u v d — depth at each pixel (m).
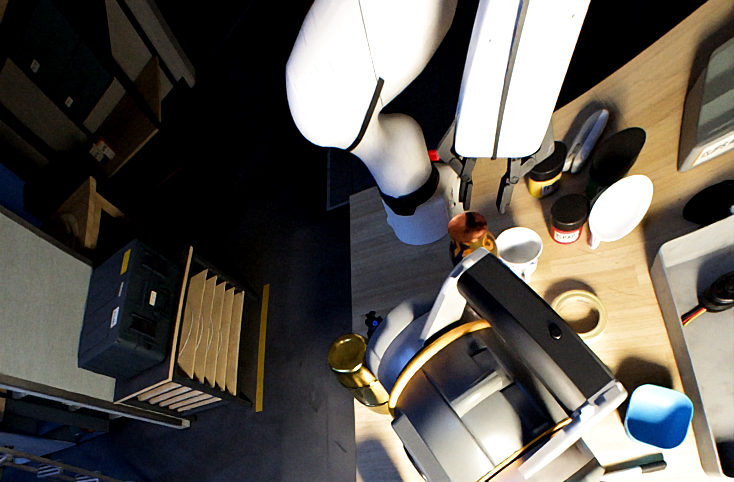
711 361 0.457
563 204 0.516
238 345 1.877
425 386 0.331
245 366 2.031
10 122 2.641
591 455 0.299
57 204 3.367
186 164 2.745
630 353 0.513
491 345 0.316
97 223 1.833
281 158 2.169
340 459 1.707
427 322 0.316
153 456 2.356
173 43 2.633
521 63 0.273
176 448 2.240
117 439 2.628
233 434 2.016
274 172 2.179
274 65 2.313
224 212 2.367
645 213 0.513
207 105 2.684
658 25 0.885
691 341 0.470
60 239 1.825
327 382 1.777
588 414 0.218
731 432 0.440
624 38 0.914
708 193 0.480
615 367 0.523
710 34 0.512
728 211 0.465
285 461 1.840
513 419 0.291
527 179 0.605
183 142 2.812
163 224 2.776
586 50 0.949
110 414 2.514
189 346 1.626
